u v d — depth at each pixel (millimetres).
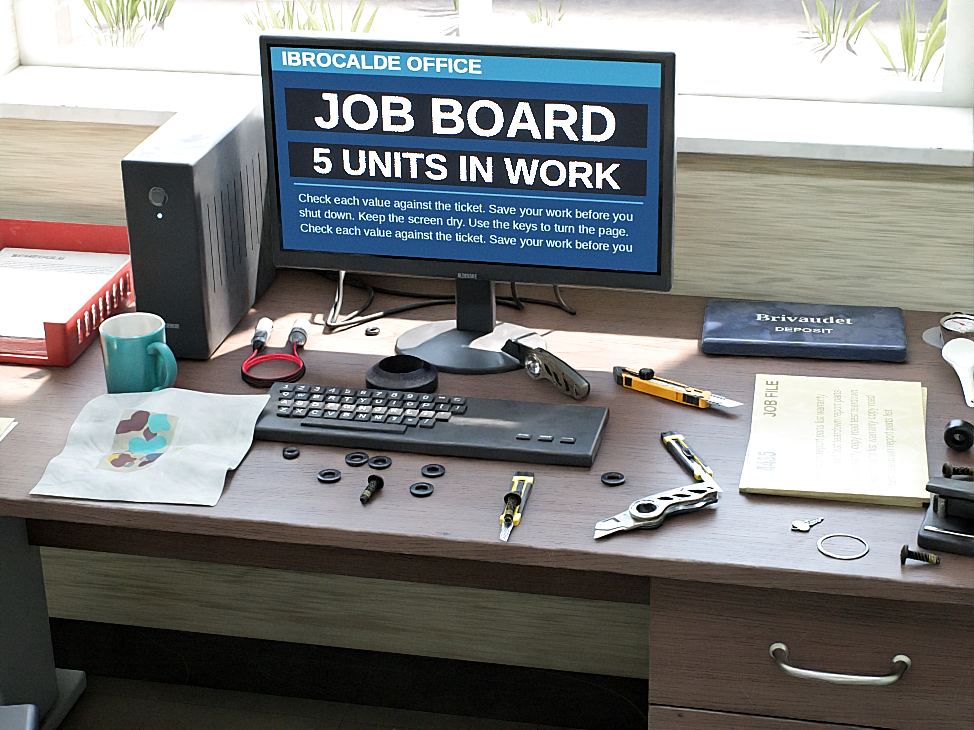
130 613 3170
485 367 2501
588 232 2459
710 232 2695
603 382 2474
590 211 2447
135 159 2454
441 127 2443
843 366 2505
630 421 2373
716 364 2517
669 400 2424
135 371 2407
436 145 2455
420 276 2815
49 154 2861
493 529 2139
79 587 3170
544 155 2430
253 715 3119
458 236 2499
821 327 2563
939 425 2349
